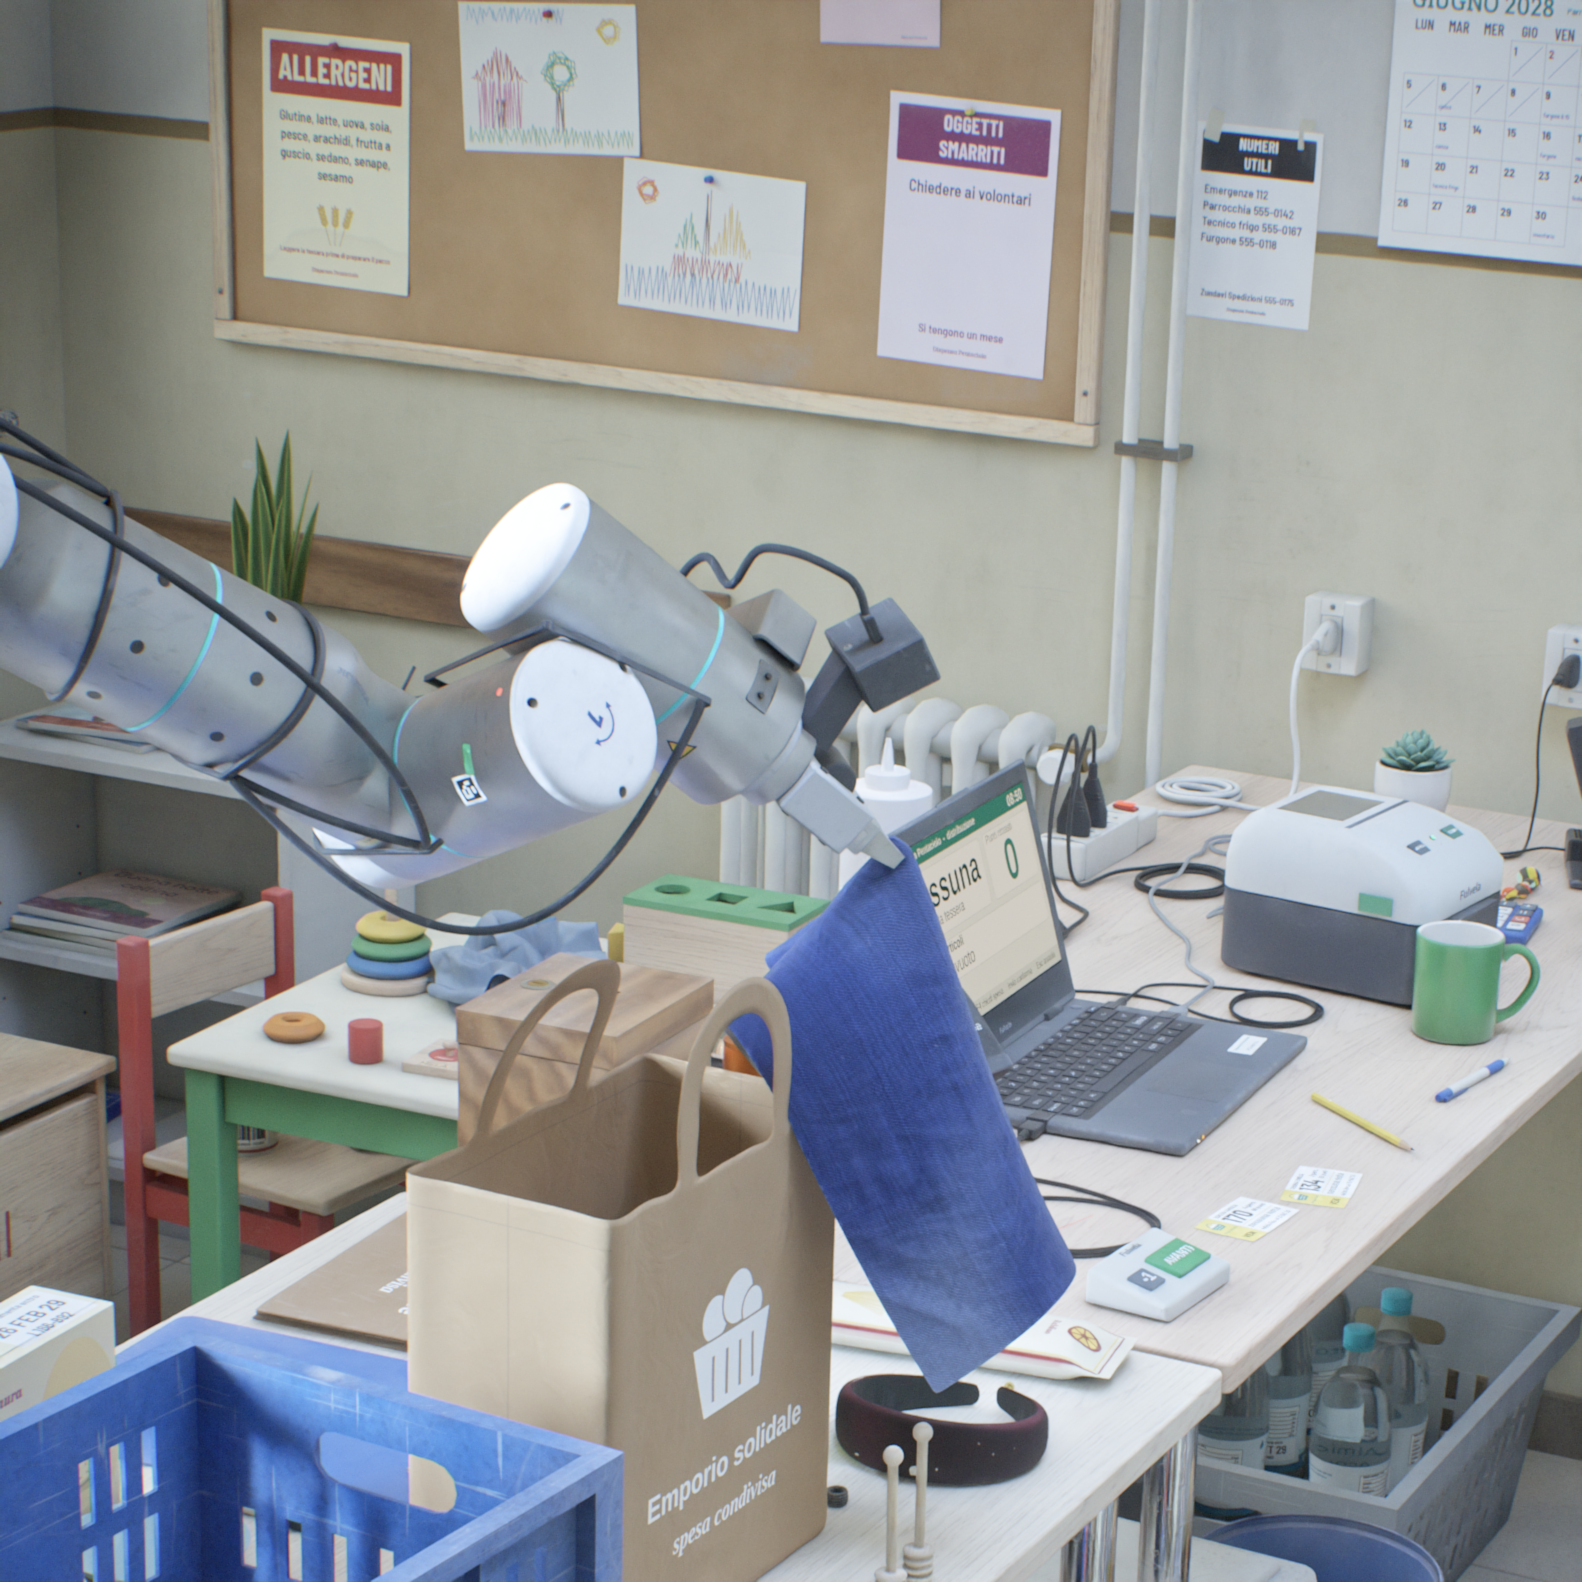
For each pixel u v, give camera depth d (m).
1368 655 4.408
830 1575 2.509
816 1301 2.494
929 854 3.372
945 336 4.512
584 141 4.637
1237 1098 3.380
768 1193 2.407
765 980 2.348
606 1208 2.524
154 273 4.963
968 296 4.486
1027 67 4.377
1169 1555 2.992
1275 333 4.356
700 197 4.594
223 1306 2.881
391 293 4.809
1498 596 4.334
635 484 4.756
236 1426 2.259
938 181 4.461
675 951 4.502
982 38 4.390
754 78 4.522
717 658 2.270
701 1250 2.345
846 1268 3.004
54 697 2.146
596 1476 2.125
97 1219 4.650
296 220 4.837
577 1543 2.144
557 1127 2.454
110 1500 2.218
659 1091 2.536
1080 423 4.465
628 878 4.922
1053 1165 3.237
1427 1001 3.572
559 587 2.209
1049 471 4.520
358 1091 4.197
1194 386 4.415
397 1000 4.465
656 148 4.601
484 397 4.811
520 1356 2.308
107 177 4.952
